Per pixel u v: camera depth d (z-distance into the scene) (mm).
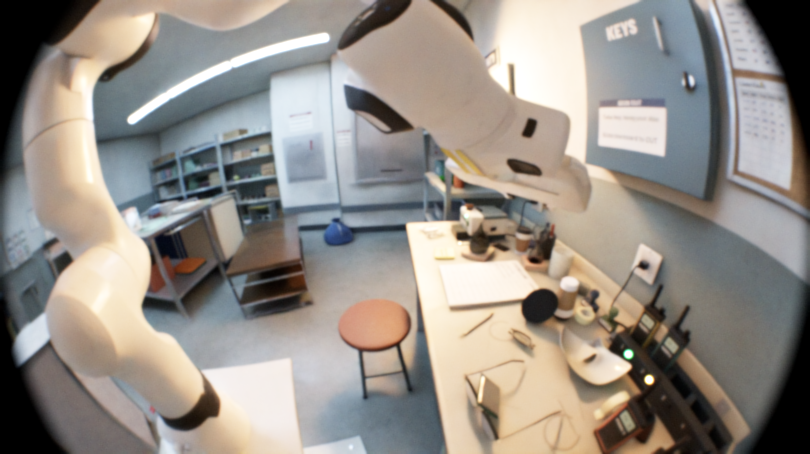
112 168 1830
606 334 404
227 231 2169
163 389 136
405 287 1953
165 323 1253
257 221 3167
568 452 194
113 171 1867
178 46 897
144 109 1565
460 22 176
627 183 460
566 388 311
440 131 181
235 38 1244
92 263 78
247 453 212
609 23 267
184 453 149
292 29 1441
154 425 454
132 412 338
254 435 250
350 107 213
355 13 1384
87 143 65
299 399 950
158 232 1103
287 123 2729
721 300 148
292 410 319
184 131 3090
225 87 2350
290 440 260
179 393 158
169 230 1903
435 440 767
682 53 120
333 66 2320
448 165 306
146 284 179
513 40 875
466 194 1239
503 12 856
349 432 805
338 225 2810
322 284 2012
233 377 360
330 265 2341
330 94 2643
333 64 2310
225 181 3502
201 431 167
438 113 155
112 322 79
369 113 195
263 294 1579
